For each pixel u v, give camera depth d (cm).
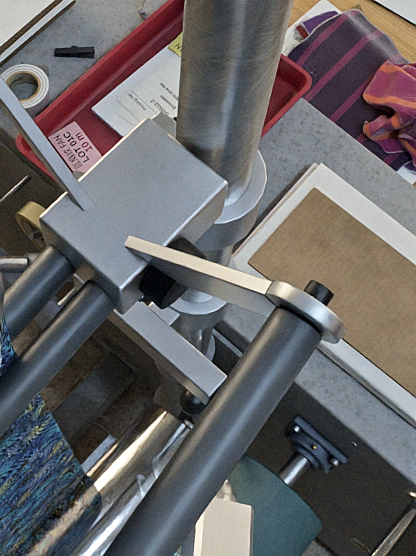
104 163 50.5
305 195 100.4
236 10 38.2
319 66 123.1
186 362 75.9
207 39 41.1
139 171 50.5
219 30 39.9
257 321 97.8
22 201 124.8
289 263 96.9
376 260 97.8
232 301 44.2
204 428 36.8
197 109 47.4
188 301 77.7
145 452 102.2
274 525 96.6
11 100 45.1
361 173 105.3
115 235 49.0
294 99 103.9
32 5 105.8
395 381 93.2
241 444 36.8
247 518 65.2
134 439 103.8
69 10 110.7
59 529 98.9
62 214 49.2
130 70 107.8
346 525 132.7
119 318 77.0
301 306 36.6
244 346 99.4
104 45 109.1
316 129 107.0
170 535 35.9
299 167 105.0
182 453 36.8
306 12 127.6
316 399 95.3
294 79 107.2
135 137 51.3
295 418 104.1
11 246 158.1
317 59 123.4
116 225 49.2
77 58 108.2
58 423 153.8
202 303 77.7
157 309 78.0
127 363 157.3
